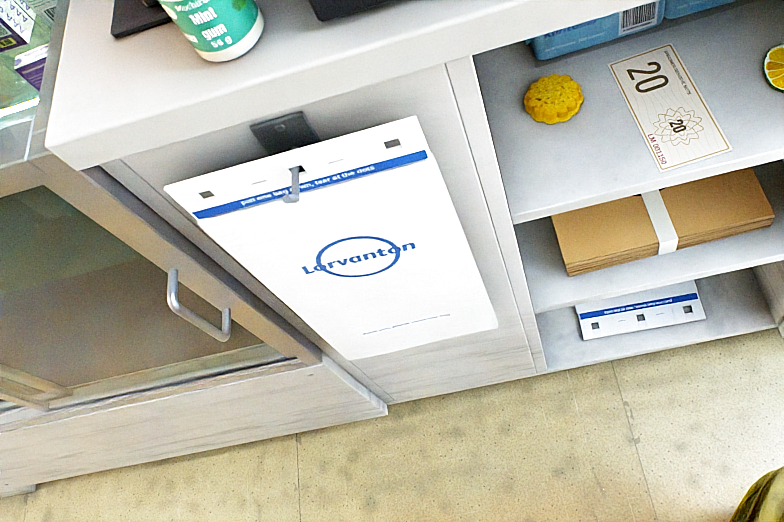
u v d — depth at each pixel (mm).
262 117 448
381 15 387
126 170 481
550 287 841
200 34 382
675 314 1034
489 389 1175
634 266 823
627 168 609
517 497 1083
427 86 441
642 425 1080
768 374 1062
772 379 1058
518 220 629
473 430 1151
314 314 676
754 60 623
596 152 625
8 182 451
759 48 628
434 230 558
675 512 1012
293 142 470
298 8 410
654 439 1065
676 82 635
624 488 1045
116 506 1271
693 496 1015
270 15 414
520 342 919
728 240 805
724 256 798
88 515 1279
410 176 486
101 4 470
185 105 401
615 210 826
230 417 1005
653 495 1030
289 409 1006
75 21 469
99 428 972
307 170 467
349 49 381
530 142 651
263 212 504
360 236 552
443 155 511
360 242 560
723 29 648
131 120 407
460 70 432
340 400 998
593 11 375
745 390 1061
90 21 464
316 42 392
